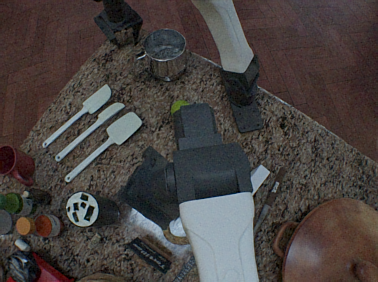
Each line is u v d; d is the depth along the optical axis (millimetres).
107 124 652
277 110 650
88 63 727
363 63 1780
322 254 412
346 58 1799
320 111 1629
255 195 574
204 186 217
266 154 608
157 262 437
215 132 319
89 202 434
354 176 571
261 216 542
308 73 1745
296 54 1810
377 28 1927
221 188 218
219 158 226
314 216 461
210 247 180
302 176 583
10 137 1644
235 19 434
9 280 447
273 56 1803
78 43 1920
